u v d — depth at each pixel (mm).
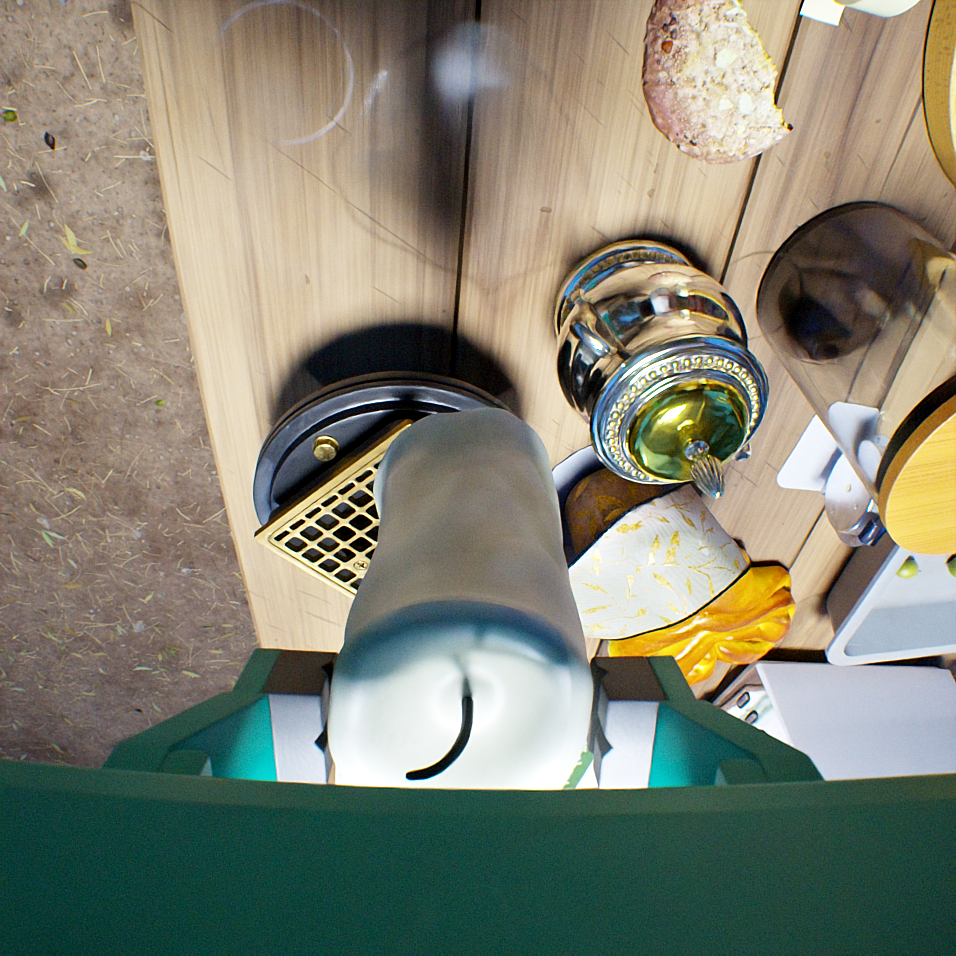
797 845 67
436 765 100
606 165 318
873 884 62
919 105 306
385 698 112
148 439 1476
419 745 118
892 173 329
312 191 312
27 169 1064
